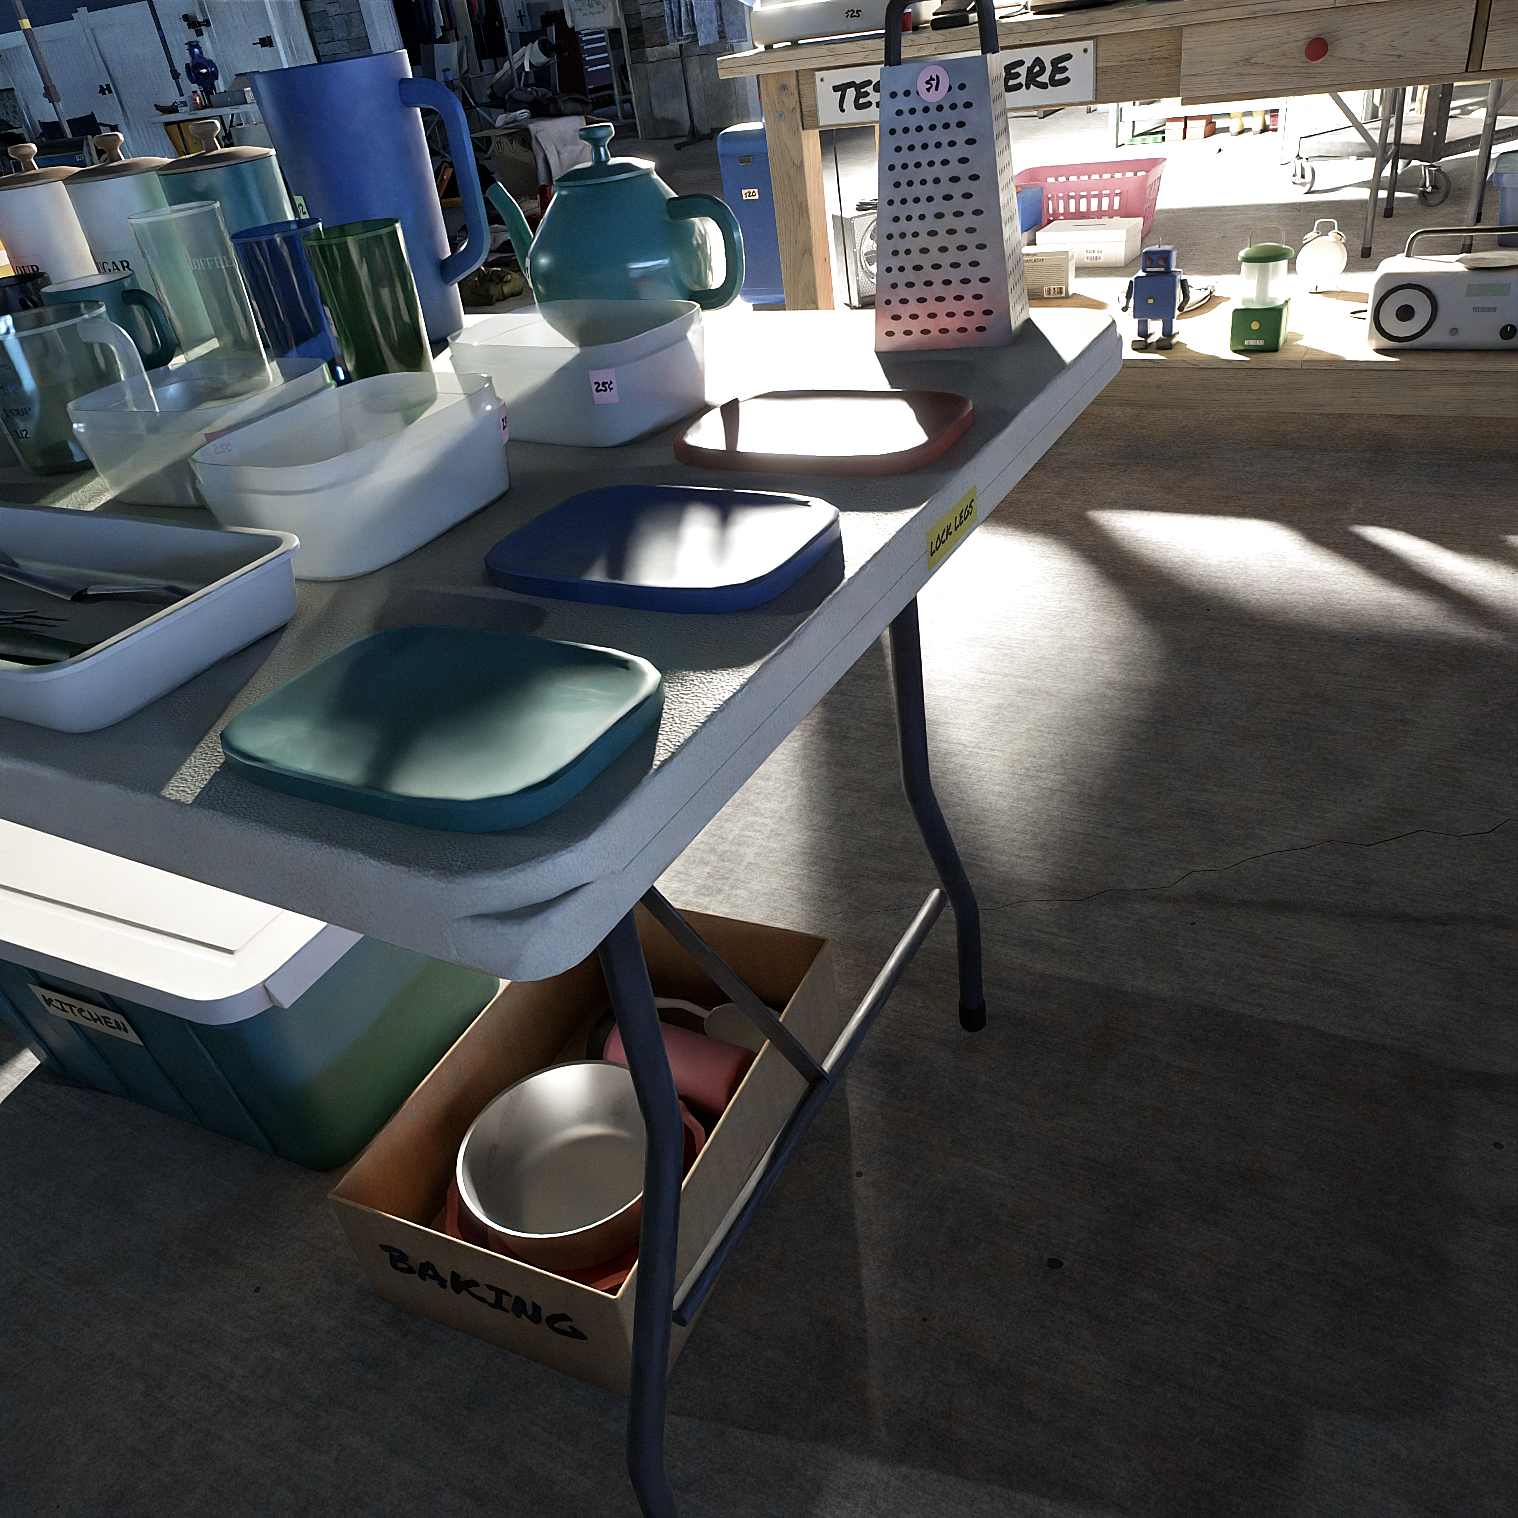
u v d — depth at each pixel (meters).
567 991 1.374
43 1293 1.203
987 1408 0.986
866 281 4.190
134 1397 1.095
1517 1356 0.965
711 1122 1.264
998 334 0.887
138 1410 1.083
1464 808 1.539
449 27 12.061
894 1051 1.322
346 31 11.344
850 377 0.874
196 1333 1.142
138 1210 1.275
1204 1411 0.962
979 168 0.838
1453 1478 0.898
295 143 1.044
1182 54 2.243
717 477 0.732
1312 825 1.550
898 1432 0.979
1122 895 1.486
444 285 1.137
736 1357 1.051
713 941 1.341
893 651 0.990
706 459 0.744
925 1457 0.960
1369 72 2.125
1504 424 2.579
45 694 0.533
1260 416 2.812
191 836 0.494
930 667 2.025
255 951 1.137
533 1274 0.977
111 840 0.533
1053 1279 1.073
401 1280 1.098
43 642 0.611
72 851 1.329
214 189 1.160
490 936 0.426
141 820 0.508
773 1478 0.962
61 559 0.730
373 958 1.248
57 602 0.690
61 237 1.325
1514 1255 1.036
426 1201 1.191
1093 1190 1.143
